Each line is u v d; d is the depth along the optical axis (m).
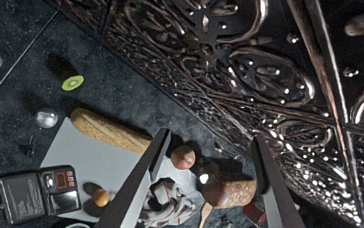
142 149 0.490
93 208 0.510
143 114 0.529
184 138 0.623
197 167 0.606
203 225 0.796
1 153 0.366
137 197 0.060
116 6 0.193
